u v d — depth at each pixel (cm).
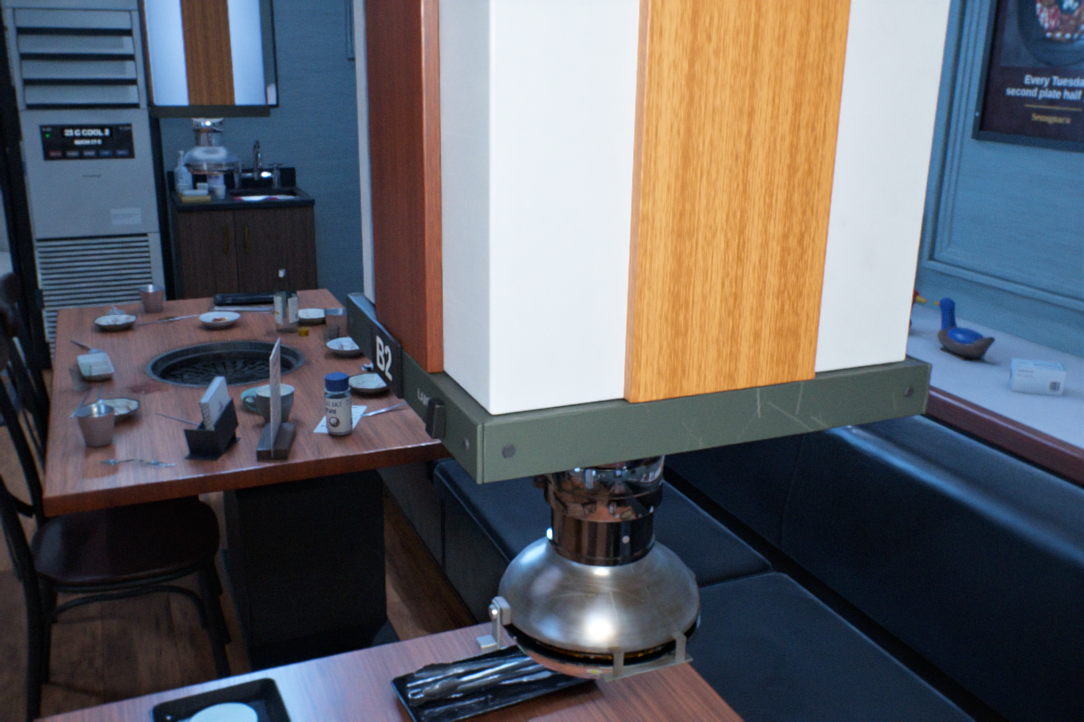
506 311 45.9
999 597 173.5
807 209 49.6
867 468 203.2
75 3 426.0
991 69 253.5
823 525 213.4
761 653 194.1
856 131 50.6
